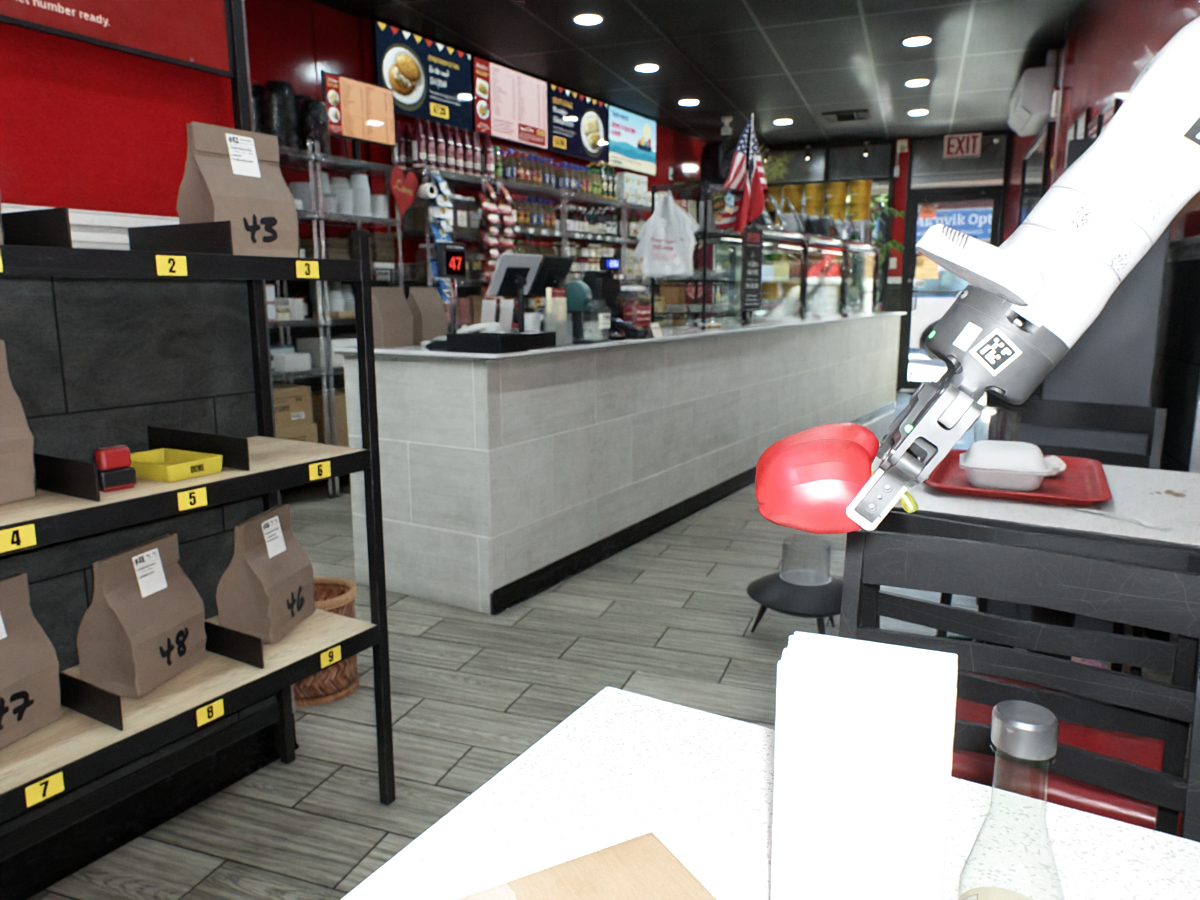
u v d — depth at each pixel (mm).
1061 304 524
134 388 1728
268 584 1724
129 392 1720
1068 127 5178
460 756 2099
